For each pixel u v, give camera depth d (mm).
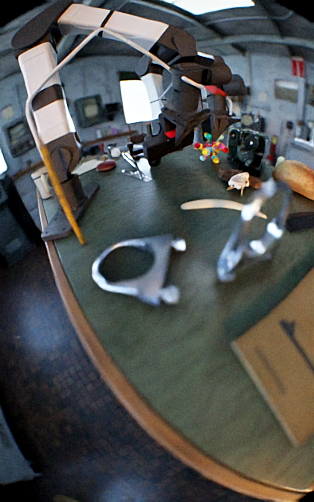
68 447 356
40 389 617
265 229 202
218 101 294
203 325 126
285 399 63
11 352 764
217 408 77
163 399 87
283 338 99
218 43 593
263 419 60
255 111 1454
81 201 271
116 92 1491
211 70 143
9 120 821
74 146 192
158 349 115
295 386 67
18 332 897
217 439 58
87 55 773
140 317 136
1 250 1293
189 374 99
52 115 143
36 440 315
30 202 1363
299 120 984
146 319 134
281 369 82
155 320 133
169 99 2046
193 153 538
